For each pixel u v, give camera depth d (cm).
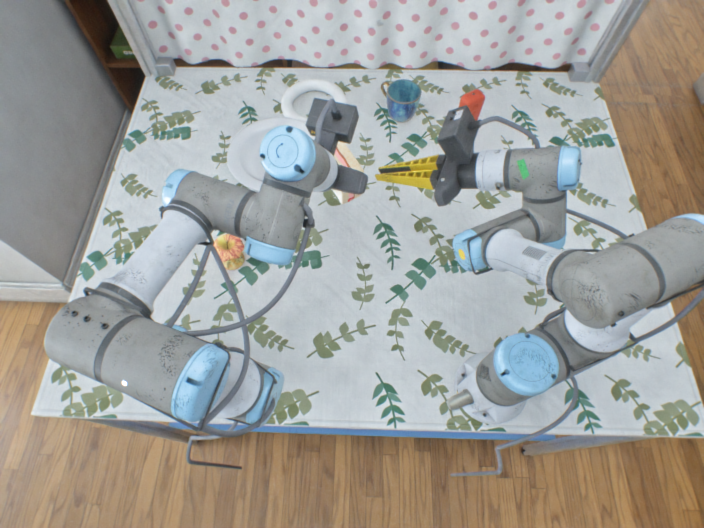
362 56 117.2
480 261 62.8
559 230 65.3
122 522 144.7
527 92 114.5
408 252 93.4
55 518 145.4
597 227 95.6
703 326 172.9
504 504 145.9
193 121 111.2
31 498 148.2
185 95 115.5
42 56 151.6
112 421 99.1
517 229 63.4
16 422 159.5
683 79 236.1
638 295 43.0
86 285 90.7
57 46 158.9
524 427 77.2
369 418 78.2
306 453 153.9
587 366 65.0
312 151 49.4
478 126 61.8
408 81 105.9
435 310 87.4
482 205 98.6
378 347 84.1
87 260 93.4
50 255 159.1
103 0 178.1
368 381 81.2
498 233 60.4
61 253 165.1
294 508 146.2
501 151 64.7
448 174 68.2
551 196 62.2
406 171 76.0
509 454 152.9
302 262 92.6
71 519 145.2
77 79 171.0
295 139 48.3
